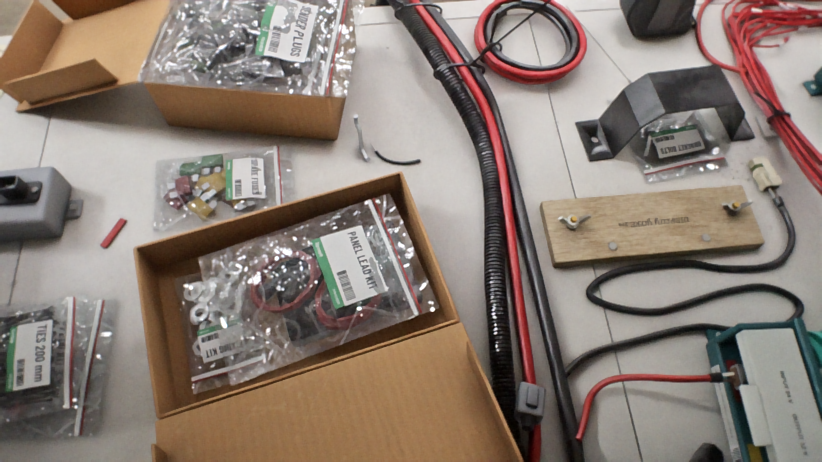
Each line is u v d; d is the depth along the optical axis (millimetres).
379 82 585
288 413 389
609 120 547
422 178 535
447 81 543
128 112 567
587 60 601
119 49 539
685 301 478
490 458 363
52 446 427
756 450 409
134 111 567
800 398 385
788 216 510
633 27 600
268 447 376
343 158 544
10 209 479
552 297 484
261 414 390
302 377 405
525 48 607
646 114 505
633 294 486
